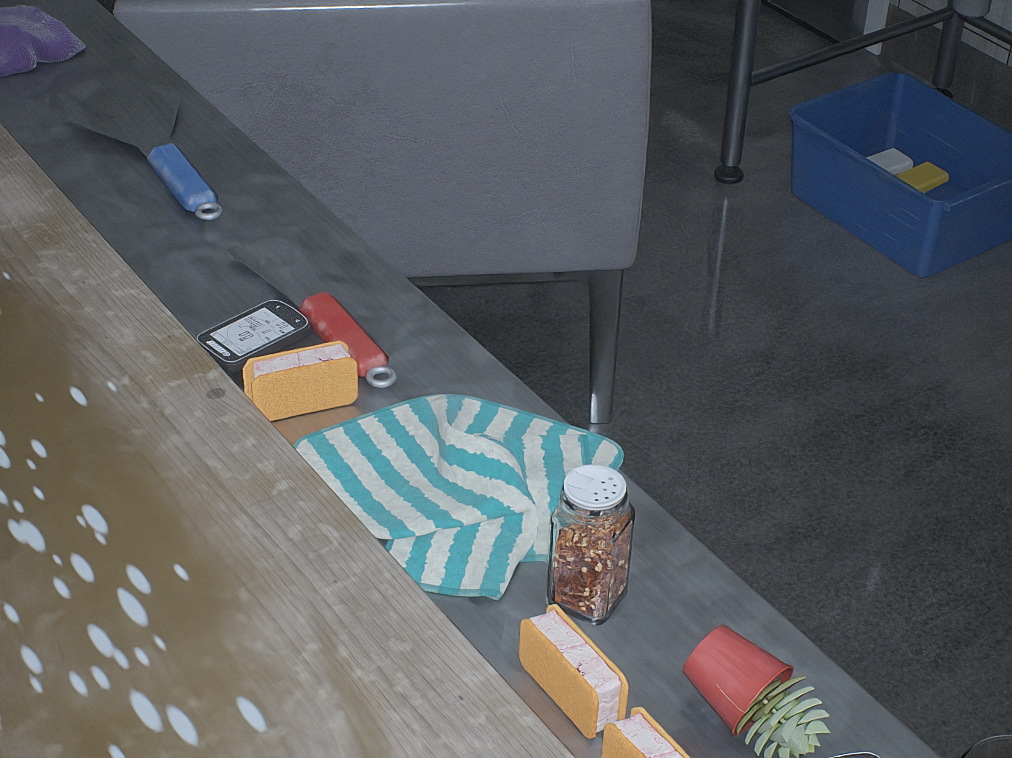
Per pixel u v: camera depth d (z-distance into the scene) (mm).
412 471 1219
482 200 2327
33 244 1392
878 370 2745
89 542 1116
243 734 994
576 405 2656
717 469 2544
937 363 2763
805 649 1095
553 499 1192
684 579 1143
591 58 2210
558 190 2329
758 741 1017
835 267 2975
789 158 3266
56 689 1016
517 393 1297
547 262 2405
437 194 2314
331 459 1228
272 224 1474
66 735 989
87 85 1663
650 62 2232
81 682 1022
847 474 2541
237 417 1223
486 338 2788
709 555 1162
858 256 3004
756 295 2902
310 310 1348
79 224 1417
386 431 1254
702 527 2443
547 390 2684
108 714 1002
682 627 1108
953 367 2756
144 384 1250
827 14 3628
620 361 2748
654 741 978
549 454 1231
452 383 1305
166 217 1479
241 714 1004
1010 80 3345
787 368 2743
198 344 1290
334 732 997
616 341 2526
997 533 2446
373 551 1118
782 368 2743
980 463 2568
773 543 2420
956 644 2273
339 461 1226
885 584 2360
